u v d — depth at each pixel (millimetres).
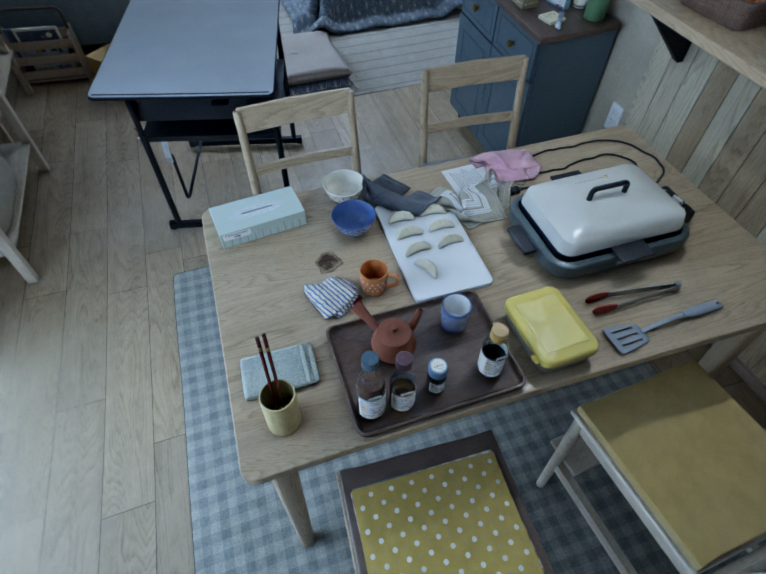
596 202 1322
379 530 1190
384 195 1462
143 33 2084
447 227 1429
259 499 1667
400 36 3709
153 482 1704
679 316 1246
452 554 1162
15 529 1622
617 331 1236
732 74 1739
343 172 1516
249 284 1310
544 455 1772
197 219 2422
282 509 1648
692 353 2050
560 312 1190
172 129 2124
